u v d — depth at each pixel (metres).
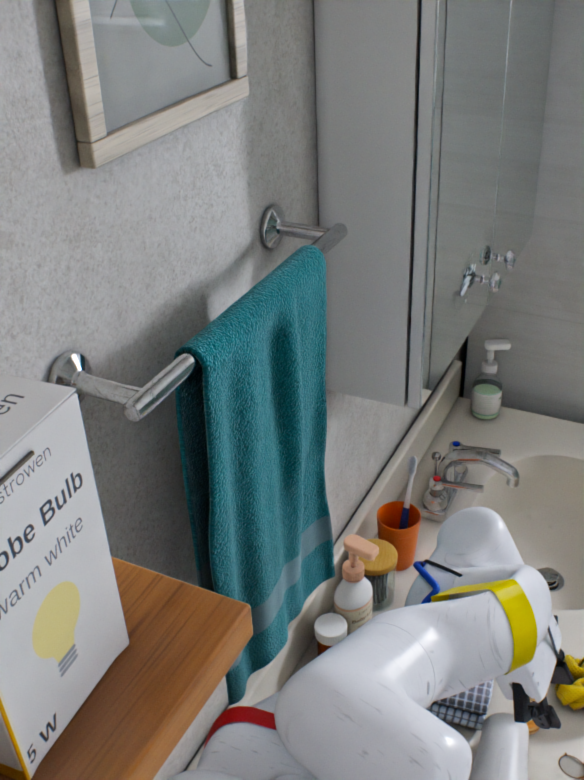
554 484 1.745
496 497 1.704
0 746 0.289
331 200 1.042
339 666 0.608
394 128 0.960
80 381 0.670
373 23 0.910
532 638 0.737
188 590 0.380
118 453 0.773
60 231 0.640
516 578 0.764
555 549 1.689
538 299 1.771
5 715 0.278
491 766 1.047
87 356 0.702
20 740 0.289
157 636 0.357
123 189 0.698
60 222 0.637
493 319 1.840
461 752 0.572
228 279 0.890
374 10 0.902
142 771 0.311
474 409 1.824
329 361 1.166
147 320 0.771
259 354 0.778
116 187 0.689
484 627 0.712
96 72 0.613
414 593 0.835
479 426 1.807
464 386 1.957
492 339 1.764
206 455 0.784
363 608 1.262
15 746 0.287
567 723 1.182
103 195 0.677
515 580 0.753
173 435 0.856
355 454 1.393
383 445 1.527
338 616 1.260
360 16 0.912
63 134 0.619
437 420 1.765
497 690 1.236
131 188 0.708
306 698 0.589
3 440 0.263
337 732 0.573
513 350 1.856
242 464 0.800
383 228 1.030
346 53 0.940
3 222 0.584
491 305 1.825
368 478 1.487
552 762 1.131
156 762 0.320
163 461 0.848
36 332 0.639
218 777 0.577
